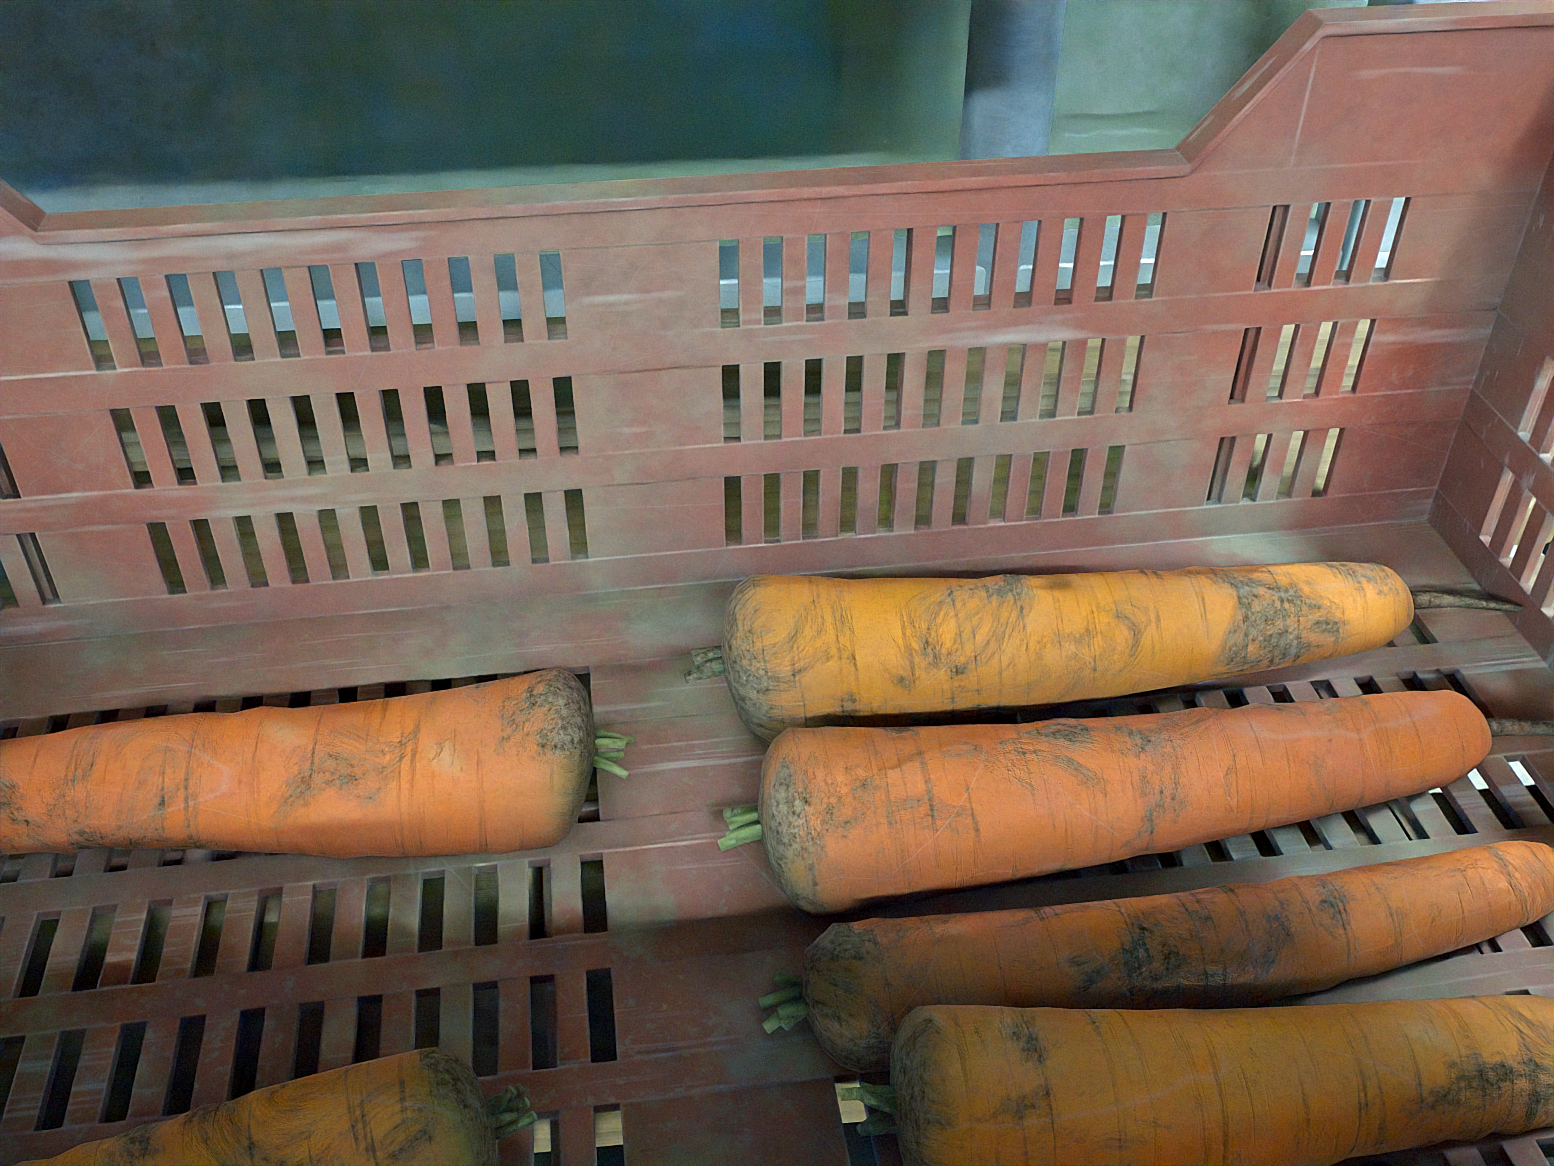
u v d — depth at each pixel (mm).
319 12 673
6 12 659
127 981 330
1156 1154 272
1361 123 378
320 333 373
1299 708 354
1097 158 380
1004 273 390
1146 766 340
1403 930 314
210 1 665
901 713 379
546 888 354
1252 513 454
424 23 680
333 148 712
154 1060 314
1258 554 451
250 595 420
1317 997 326
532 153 724
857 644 372
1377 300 412
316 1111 275
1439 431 444
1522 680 407
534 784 342
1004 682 379
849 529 484
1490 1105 283
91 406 377
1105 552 452
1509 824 384
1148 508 447
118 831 341
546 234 365
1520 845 329
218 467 394
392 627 424
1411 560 448
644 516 422
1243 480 445
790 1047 317
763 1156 297
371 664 412
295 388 382
